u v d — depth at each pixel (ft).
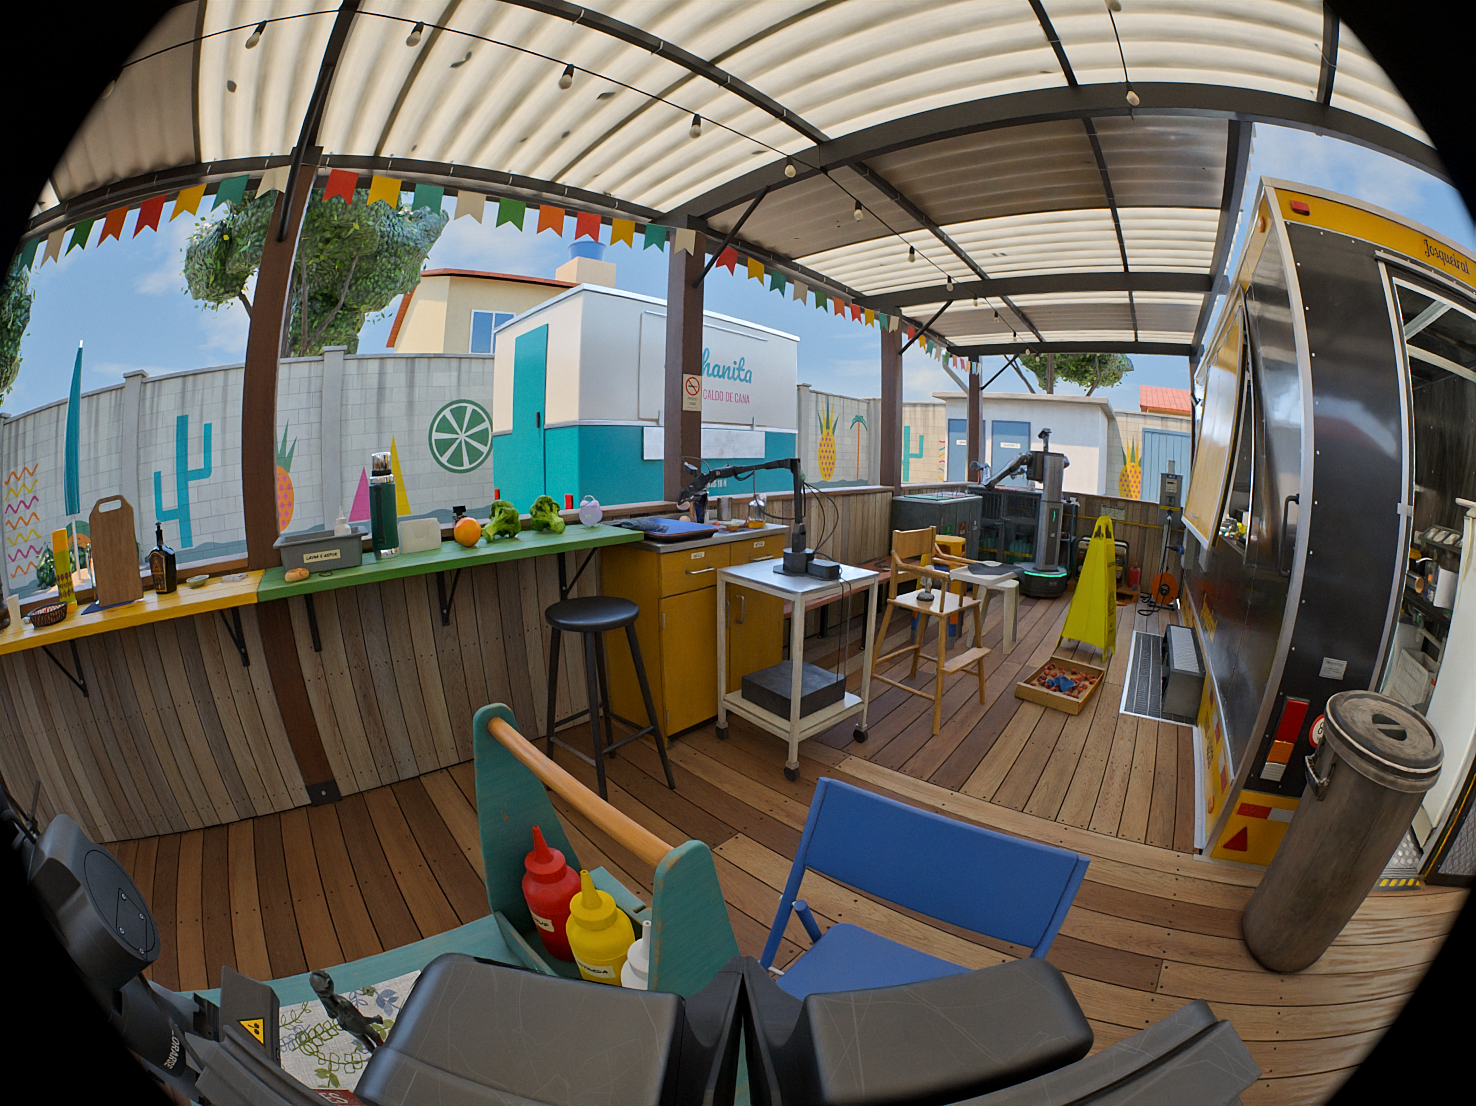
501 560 5.286
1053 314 13.923
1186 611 11.565
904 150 6.484
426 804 5.255
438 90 3.778
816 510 11.647
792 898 2.335
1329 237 1.899
